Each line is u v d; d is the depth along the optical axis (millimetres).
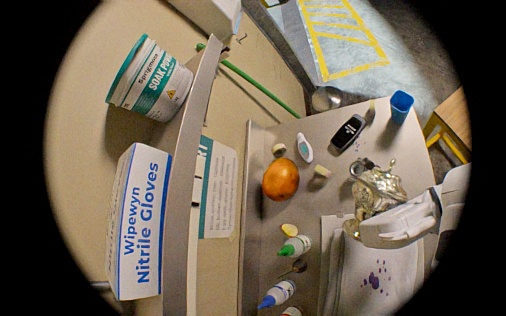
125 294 128
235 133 628
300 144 586
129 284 137
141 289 146
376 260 318
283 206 581
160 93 252
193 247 229
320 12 2048
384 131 451
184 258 187
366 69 1397
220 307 391
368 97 1322
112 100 221
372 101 452
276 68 1116
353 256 359
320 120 603
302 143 583
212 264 421
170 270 166
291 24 2340
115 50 290
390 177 236
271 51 1117
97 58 255
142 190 194
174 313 147
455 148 696
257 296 496
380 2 1459
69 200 190
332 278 361
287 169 514
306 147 570
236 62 718
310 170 568
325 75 1672
